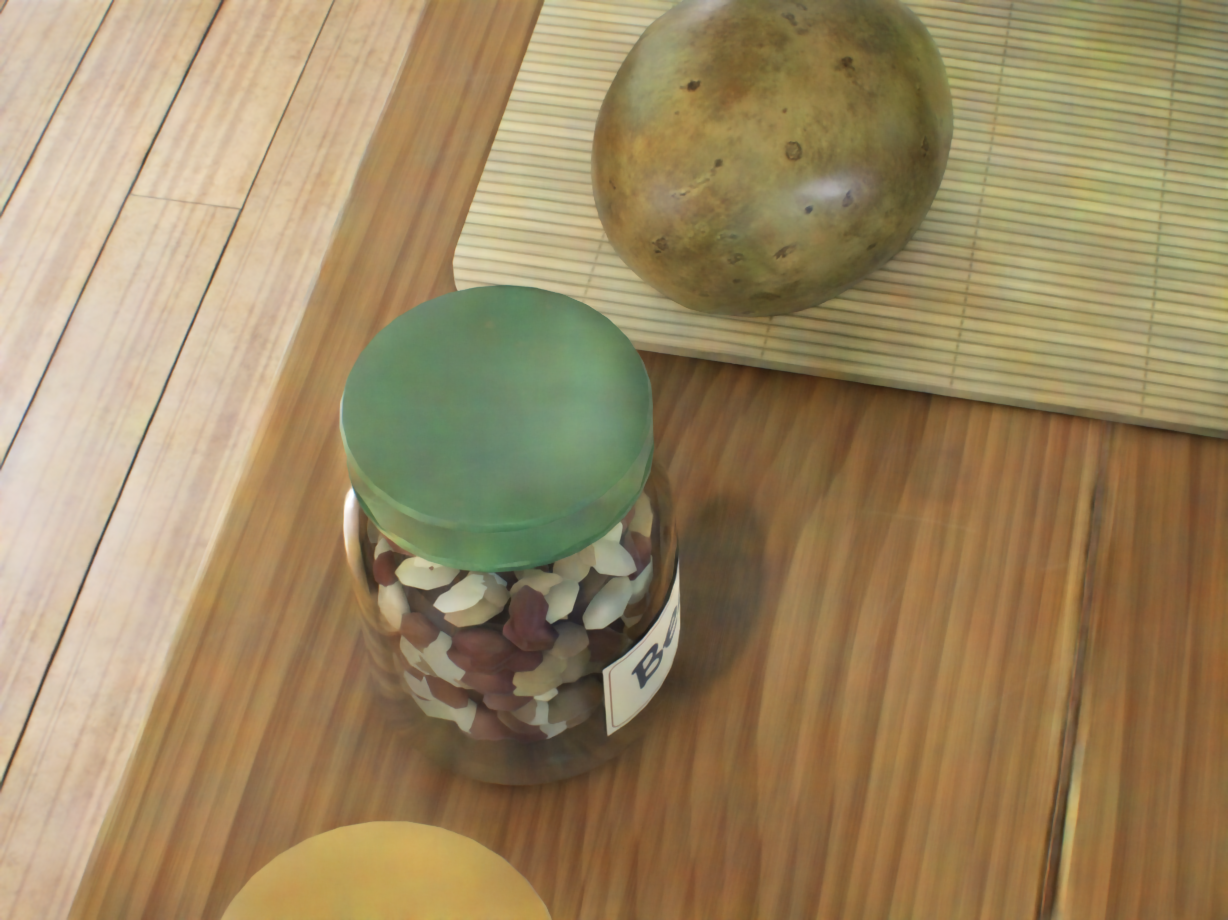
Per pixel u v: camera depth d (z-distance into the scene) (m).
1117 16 0.585
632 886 0.447
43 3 1.718
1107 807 0.453
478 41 0.590
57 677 1.359
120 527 1.423
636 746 0.465
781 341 0.523
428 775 0.463
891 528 0.495
